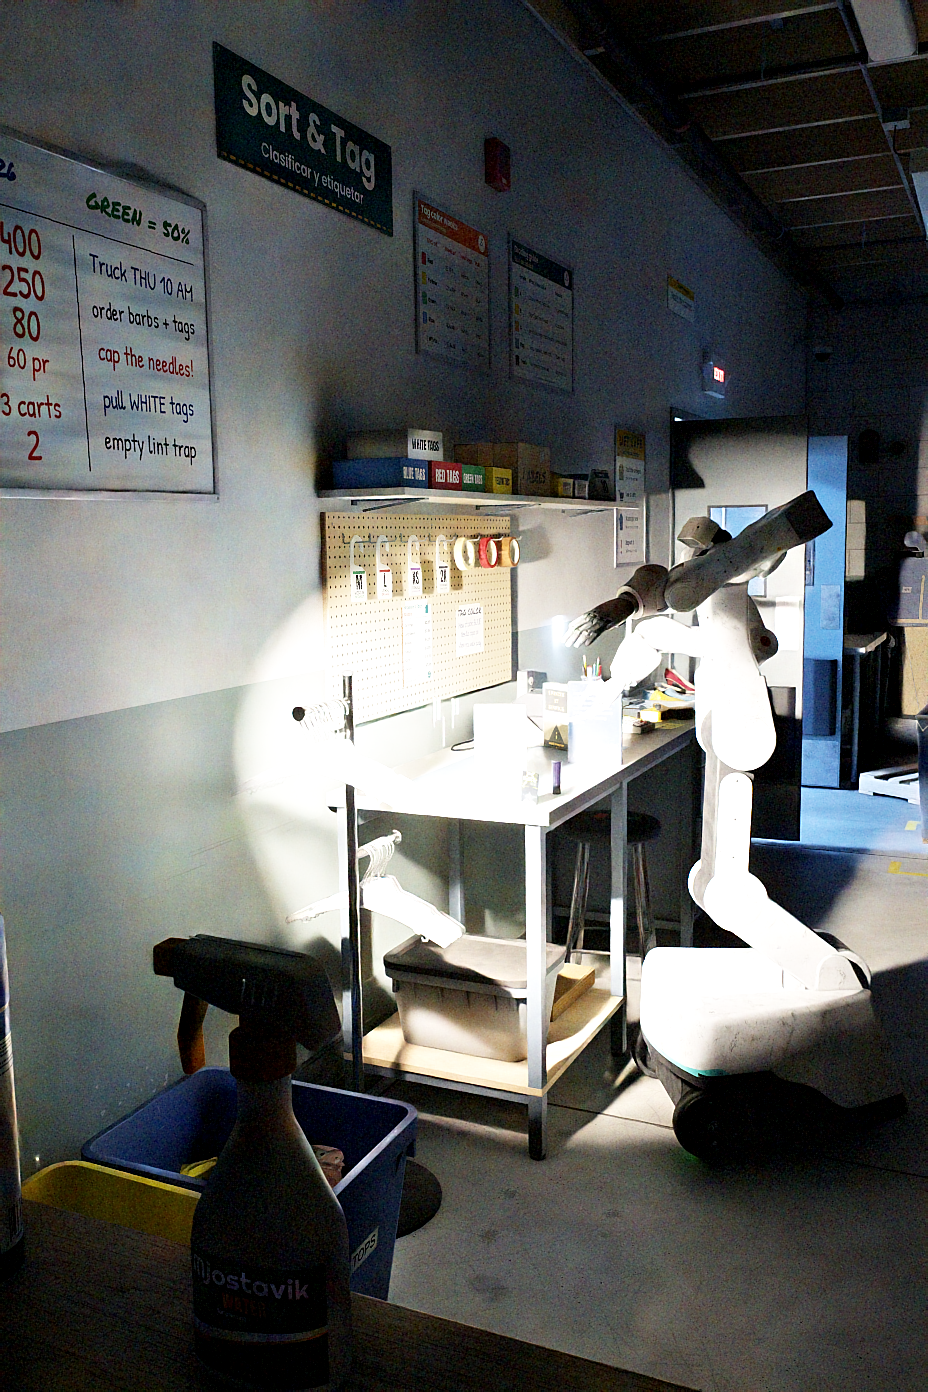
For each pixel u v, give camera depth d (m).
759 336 7.816
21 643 2.183
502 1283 2.534
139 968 2.513
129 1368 0.626
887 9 3.338
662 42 5.003
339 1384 0.604
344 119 3.100
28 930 2.225
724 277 6.892
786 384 8.722
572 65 4.573
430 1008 3.219
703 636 3.124
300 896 3.067
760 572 2.832
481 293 3.900
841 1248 2.641
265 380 2.839
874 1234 2.692
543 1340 2.352
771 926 3.112
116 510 2.395
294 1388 0.592
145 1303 0.679
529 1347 0.638
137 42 2.396
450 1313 2.438
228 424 2.716
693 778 4.267
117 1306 0.677
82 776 2.337
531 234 4.275
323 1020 0.582
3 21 2.088
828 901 5.131
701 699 3.177
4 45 2.092
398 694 3.455
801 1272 2.557
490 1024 3.150
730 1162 3.009
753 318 7.631
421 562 3.552
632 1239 2.686
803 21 4.768
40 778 2.237
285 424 2.922
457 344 3.755
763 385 7.992
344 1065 3.306
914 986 4.157
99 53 2.301
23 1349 0.642
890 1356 2.293
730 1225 2.735
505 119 4.030
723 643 3.055
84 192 2.273
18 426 2.149
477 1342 0.642
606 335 5.058
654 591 2.680
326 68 3.023
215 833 2.732
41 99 2.174
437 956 3.284
